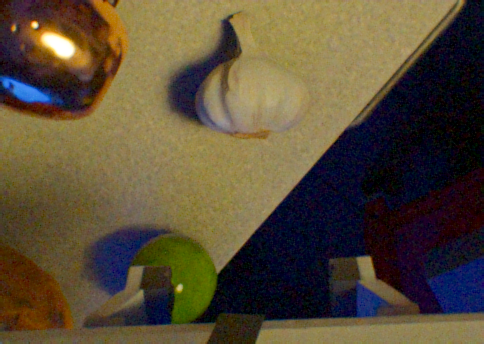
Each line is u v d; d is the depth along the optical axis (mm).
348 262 286
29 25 411
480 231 1174
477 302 1117
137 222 524
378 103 590
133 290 278
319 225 1460
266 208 508
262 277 1506
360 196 1433
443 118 1372
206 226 518
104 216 526
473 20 1319
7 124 518
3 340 244
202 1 477
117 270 536
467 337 231
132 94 500
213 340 231
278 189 503
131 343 239
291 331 239
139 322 281
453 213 1190
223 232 517
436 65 1348
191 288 471
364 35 468
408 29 464
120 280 538
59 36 416
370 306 272
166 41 487
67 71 422
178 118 500
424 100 1368
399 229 1209
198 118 498
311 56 477
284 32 475
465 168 1391
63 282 545
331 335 236
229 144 500
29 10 411
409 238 1211
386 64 471
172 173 511
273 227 1475
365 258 287
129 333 243
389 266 1055
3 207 535
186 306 471
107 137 510
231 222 514
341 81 478
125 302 271
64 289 546
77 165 519
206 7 477
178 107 498
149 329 245
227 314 248
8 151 523
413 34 464
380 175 1417
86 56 424
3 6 408
